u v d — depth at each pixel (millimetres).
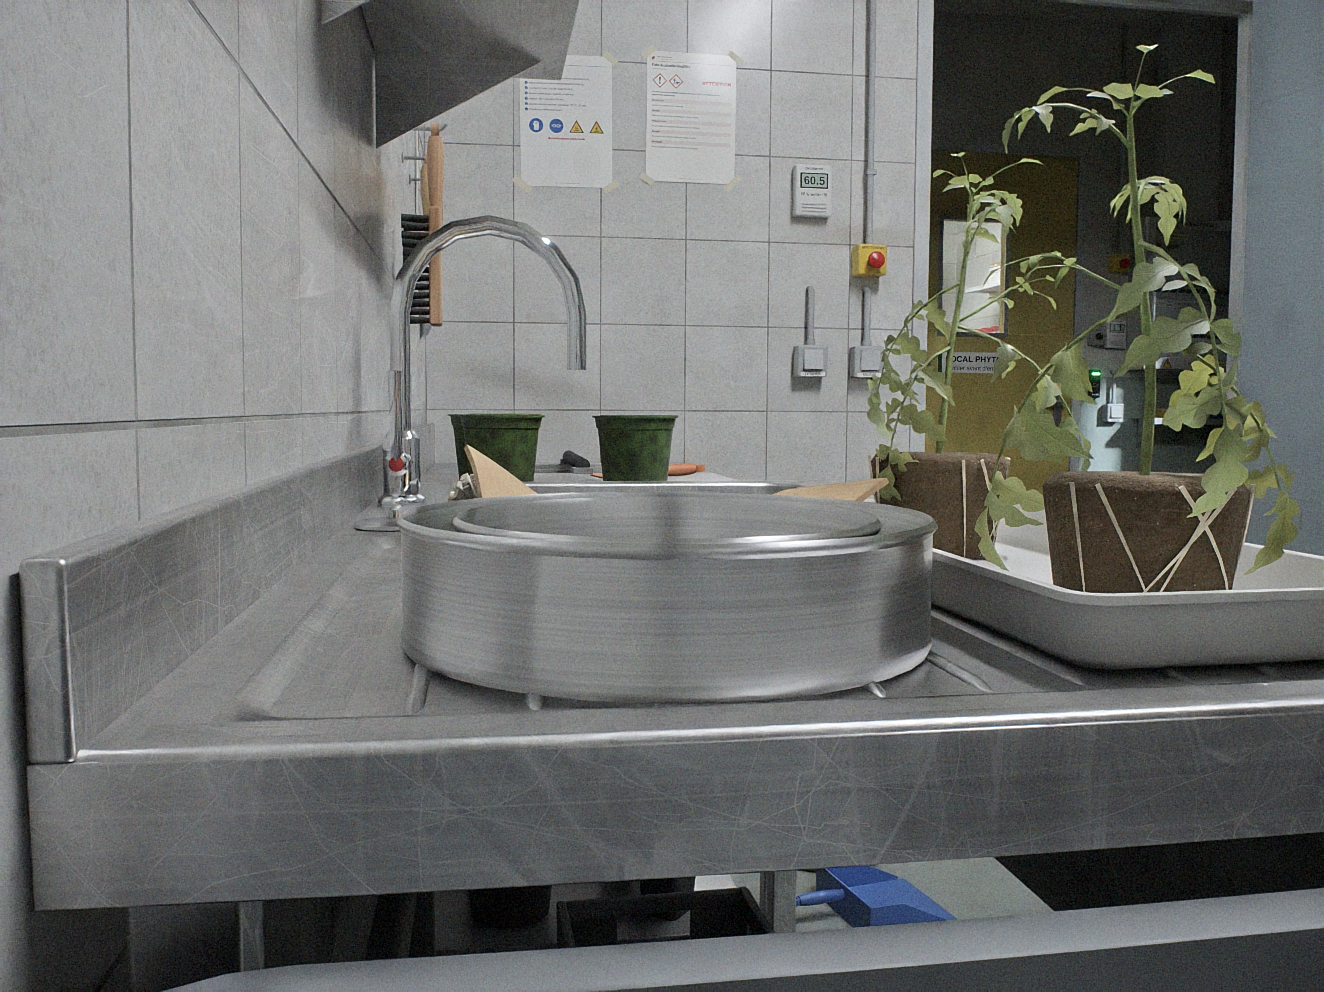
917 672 468
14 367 322
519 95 2480
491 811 345
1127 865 784
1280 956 352
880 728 365
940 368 4469
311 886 338
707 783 356
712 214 2570
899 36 2606
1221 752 385
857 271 2589
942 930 353
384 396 1500
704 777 355
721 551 405
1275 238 2674
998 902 2235
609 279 2545
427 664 458
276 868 336
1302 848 611
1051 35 4431
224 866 334
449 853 344
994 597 526
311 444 876
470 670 436
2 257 314
